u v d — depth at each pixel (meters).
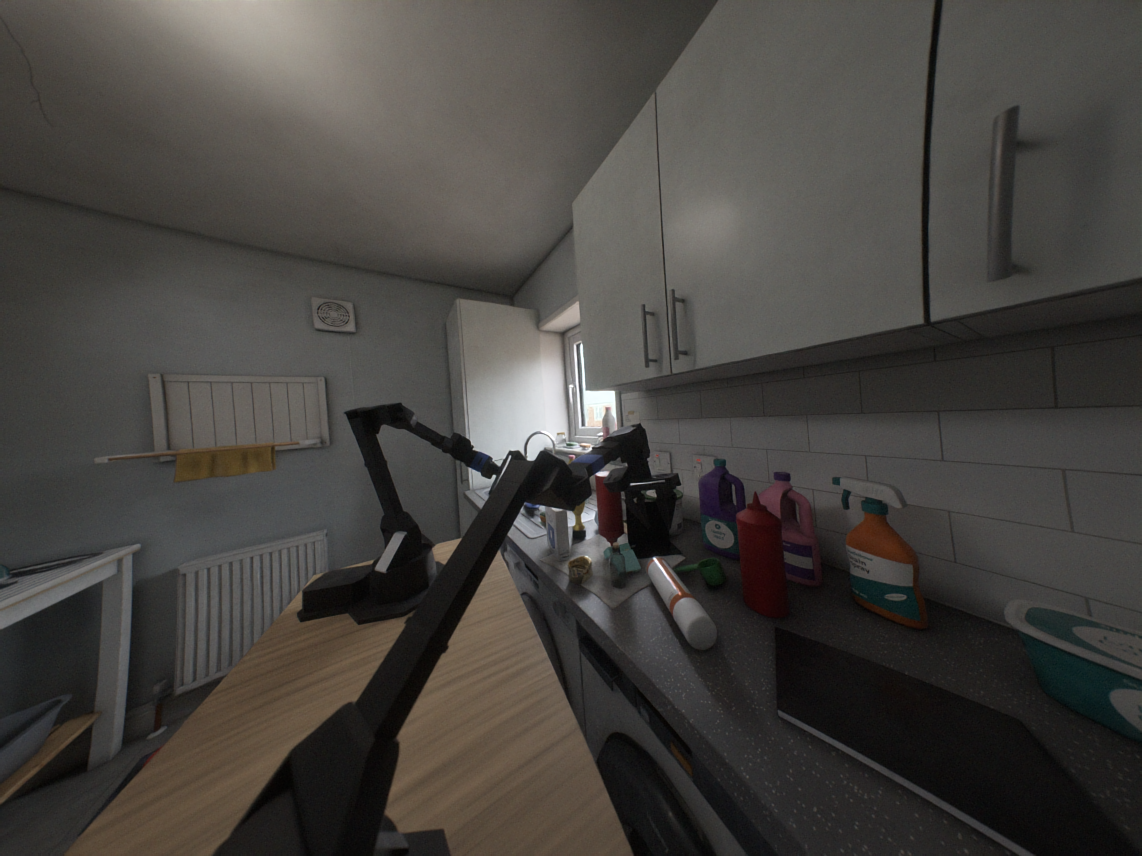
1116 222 0.308
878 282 0.420
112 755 1.399
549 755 0.336
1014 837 0.308
